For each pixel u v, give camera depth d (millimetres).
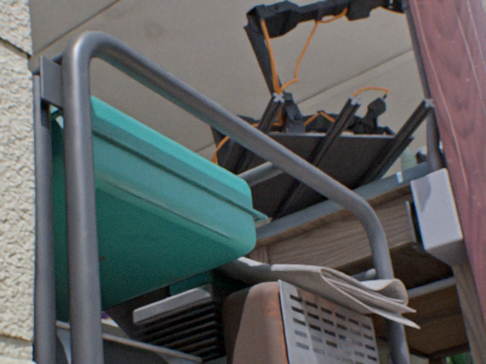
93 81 3891
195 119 4285
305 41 3756
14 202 459
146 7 3440
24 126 485
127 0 3374
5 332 425
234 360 1055
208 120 994
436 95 1628
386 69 4005
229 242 1049
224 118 1002
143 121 4256
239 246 1064
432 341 2612
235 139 1041
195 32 3623
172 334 1230
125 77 3885
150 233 996
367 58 3924
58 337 891
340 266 1873
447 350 2709
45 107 784
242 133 1035
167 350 1058
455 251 1573
